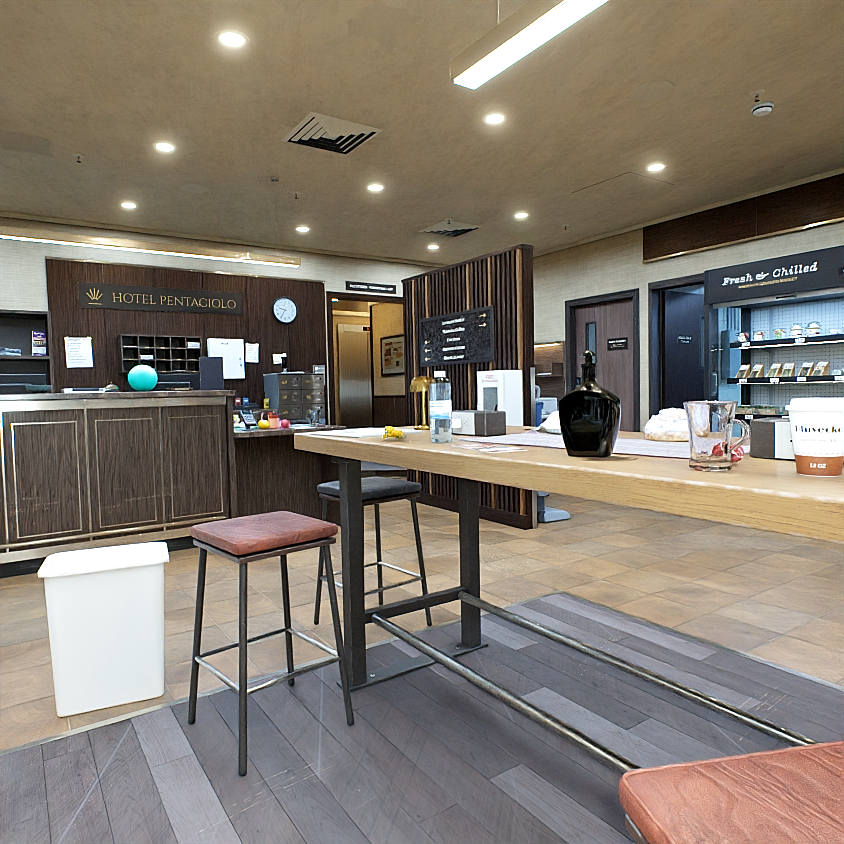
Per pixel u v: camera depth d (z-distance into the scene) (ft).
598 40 9.740
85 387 19.212
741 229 18.024
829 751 2.262
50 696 7.199
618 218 20.156
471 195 17.413
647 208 19.087
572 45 9.867
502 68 6.196
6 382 12.661
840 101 12.060
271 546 5.832
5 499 11.888
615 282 21.895
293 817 5.058
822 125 13.174
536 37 5.660
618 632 8.694
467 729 6.307
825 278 14.067
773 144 14.168
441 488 17.926
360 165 14.906
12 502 11.934
